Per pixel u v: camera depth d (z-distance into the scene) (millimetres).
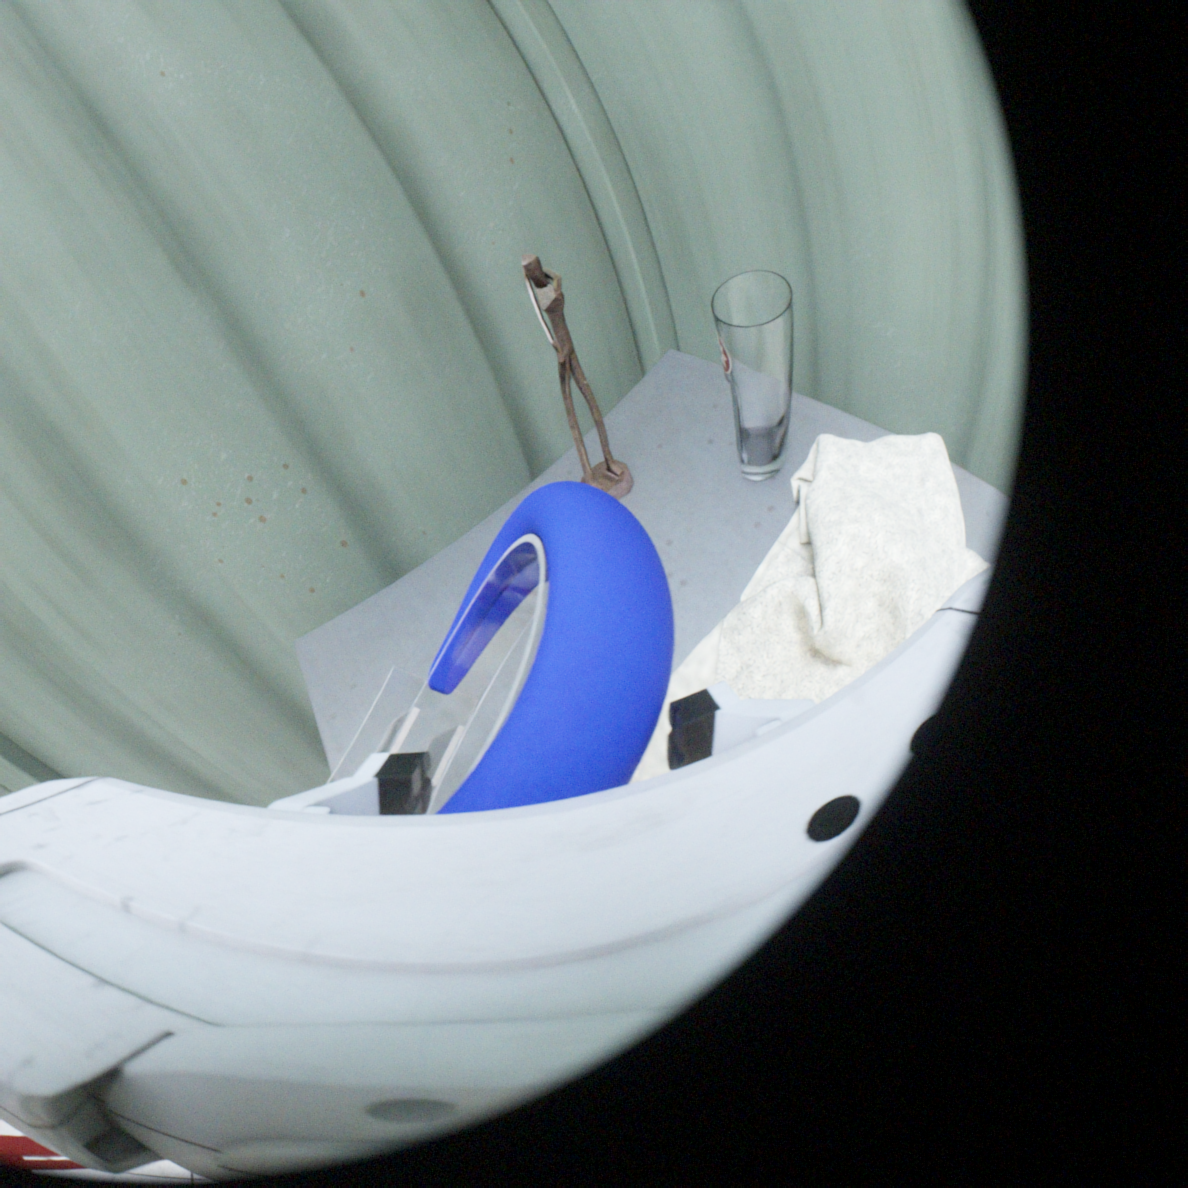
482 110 384
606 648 70
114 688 518
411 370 426
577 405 437
